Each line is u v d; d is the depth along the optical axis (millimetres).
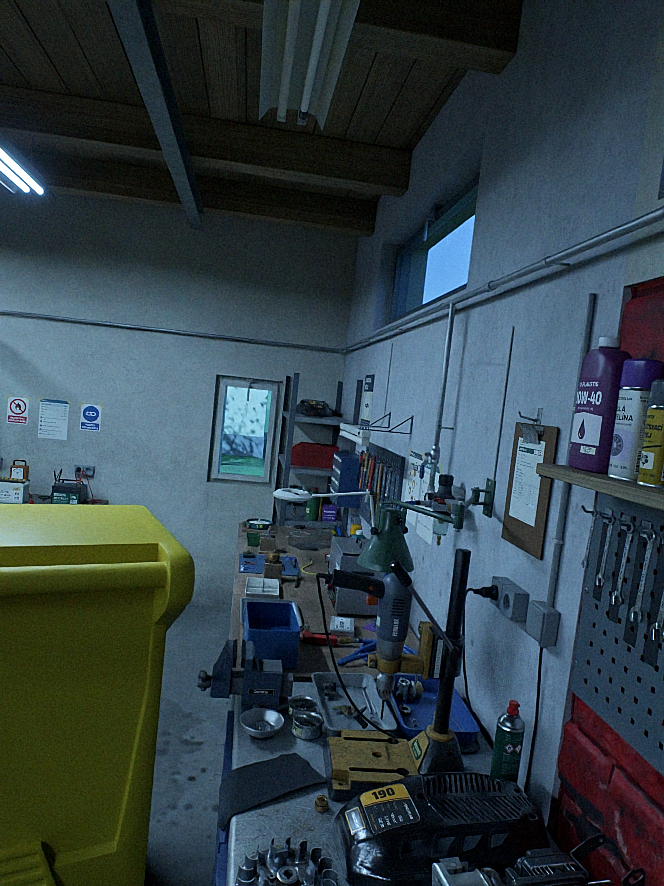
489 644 1723
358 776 1351
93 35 2443
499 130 2017
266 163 3150
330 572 2668
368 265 4255
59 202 4529
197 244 4689
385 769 1390
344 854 1128
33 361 4607
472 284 2139
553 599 1396
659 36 1200
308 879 1075
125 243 4618
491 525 1788
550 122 1647
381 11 1860
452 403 2232
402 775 1371
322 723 1643
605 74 1389
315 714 1621
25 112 2976
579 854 1013
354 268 4865
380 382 3501
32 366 4609
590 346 1350
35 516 1889
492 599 1612
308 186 3972
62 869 1735
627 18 1319
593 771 1202
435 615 2197
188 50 2485
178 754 2927
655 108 1193
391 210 3647
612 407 1077
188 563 1674
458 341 2230
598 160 1387
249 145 3130
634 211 1233
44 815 1710
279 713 1587
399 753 1458
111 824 1808
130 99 2981
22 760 1662
